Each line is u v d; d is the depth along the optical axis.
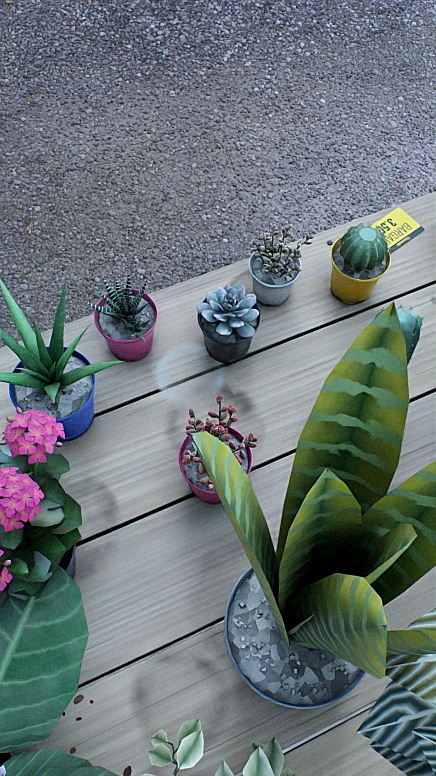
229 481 0.357
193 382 0.911
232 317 0.861
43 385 0.791
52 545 0.646
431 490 0.419
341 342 0.945
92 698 0.736
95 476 0.849
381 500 0.440
